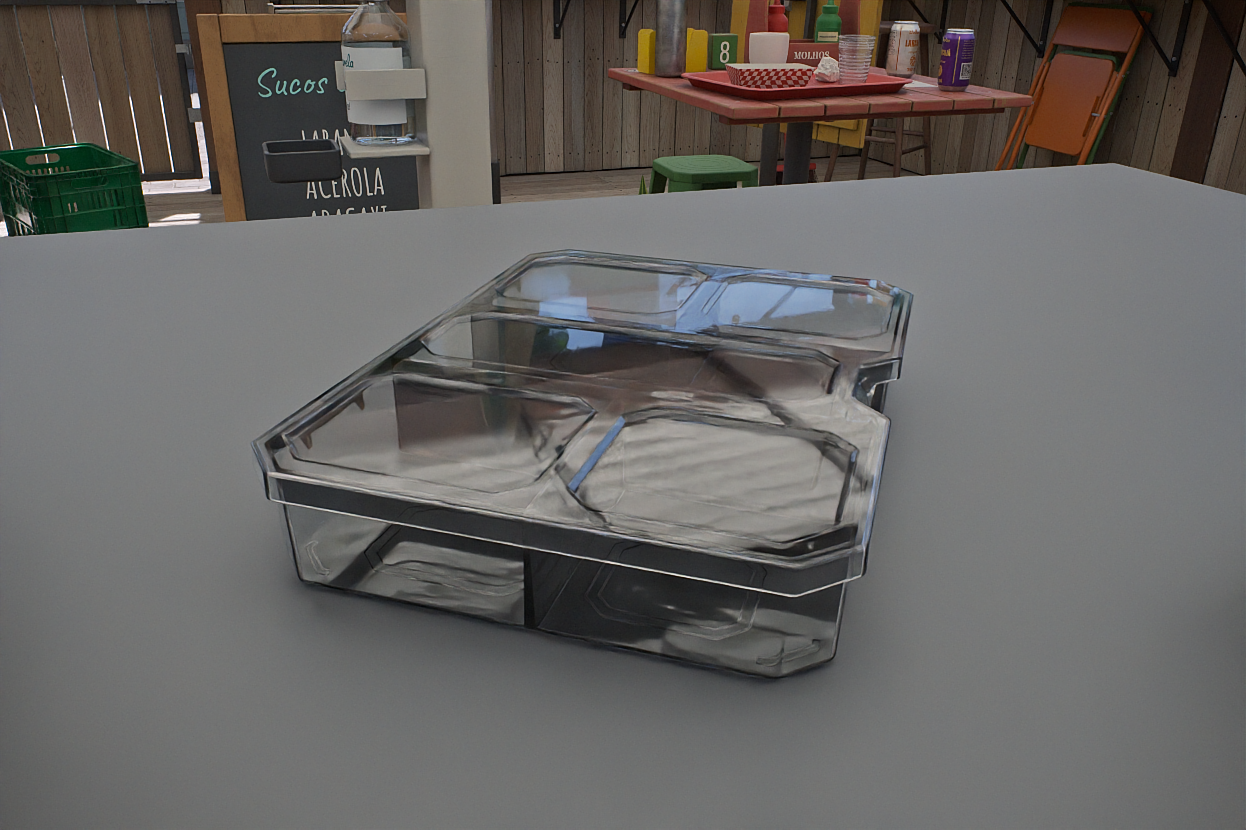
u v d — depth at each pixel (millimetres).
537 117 4873
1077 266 744
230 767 280
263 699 306
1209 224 868
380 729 295
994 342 596
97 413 488
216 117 1920
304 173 1093
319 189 2004
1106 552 388
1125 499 426
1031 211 902
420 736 292
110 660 321
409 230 809
